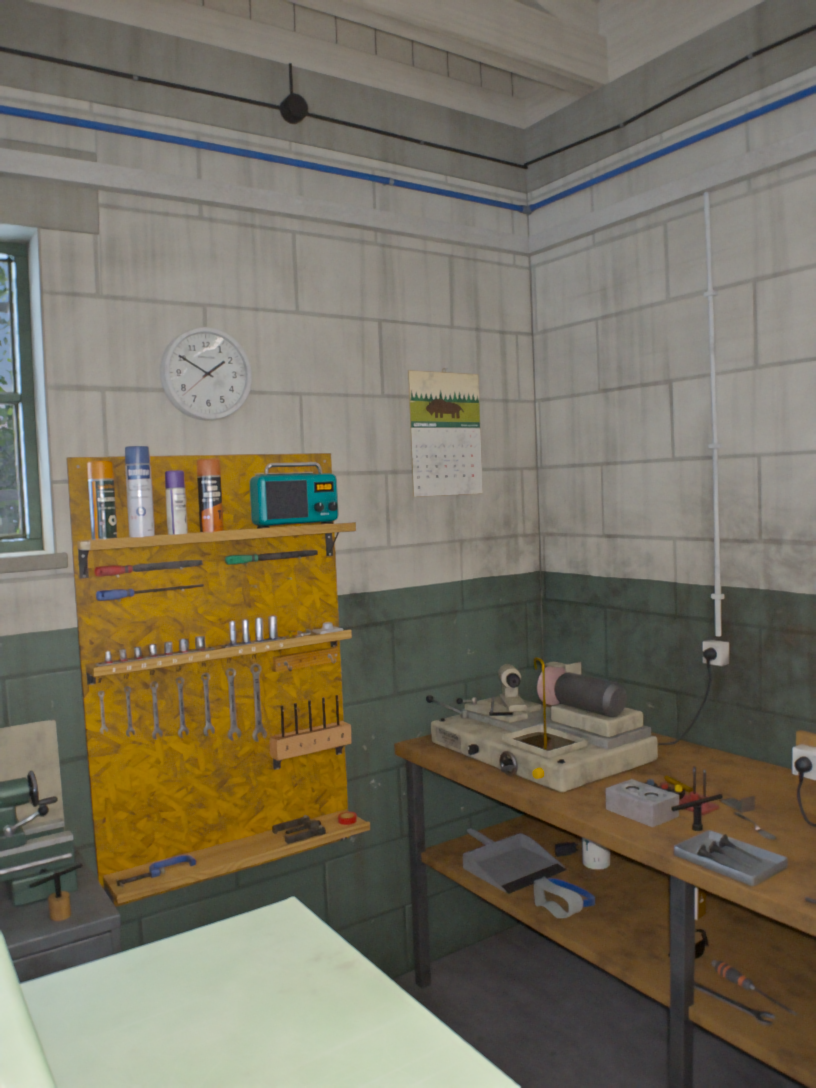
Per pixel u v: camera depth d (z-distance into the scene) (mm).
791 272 2189
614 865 2528
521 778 2308
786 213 2184
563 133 2836
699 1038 2374
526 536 3056
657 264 2555
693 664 2548
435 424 2802
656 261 2558
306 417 2535
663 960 1998
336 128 2559
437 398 2804
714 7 2325
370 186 2640
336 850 2634
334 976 303
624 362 2694
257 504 2339
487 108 2913
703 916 2194
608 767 2270
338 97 2560
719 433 2415
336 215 2526
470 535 2907
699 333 2447
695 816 1900
